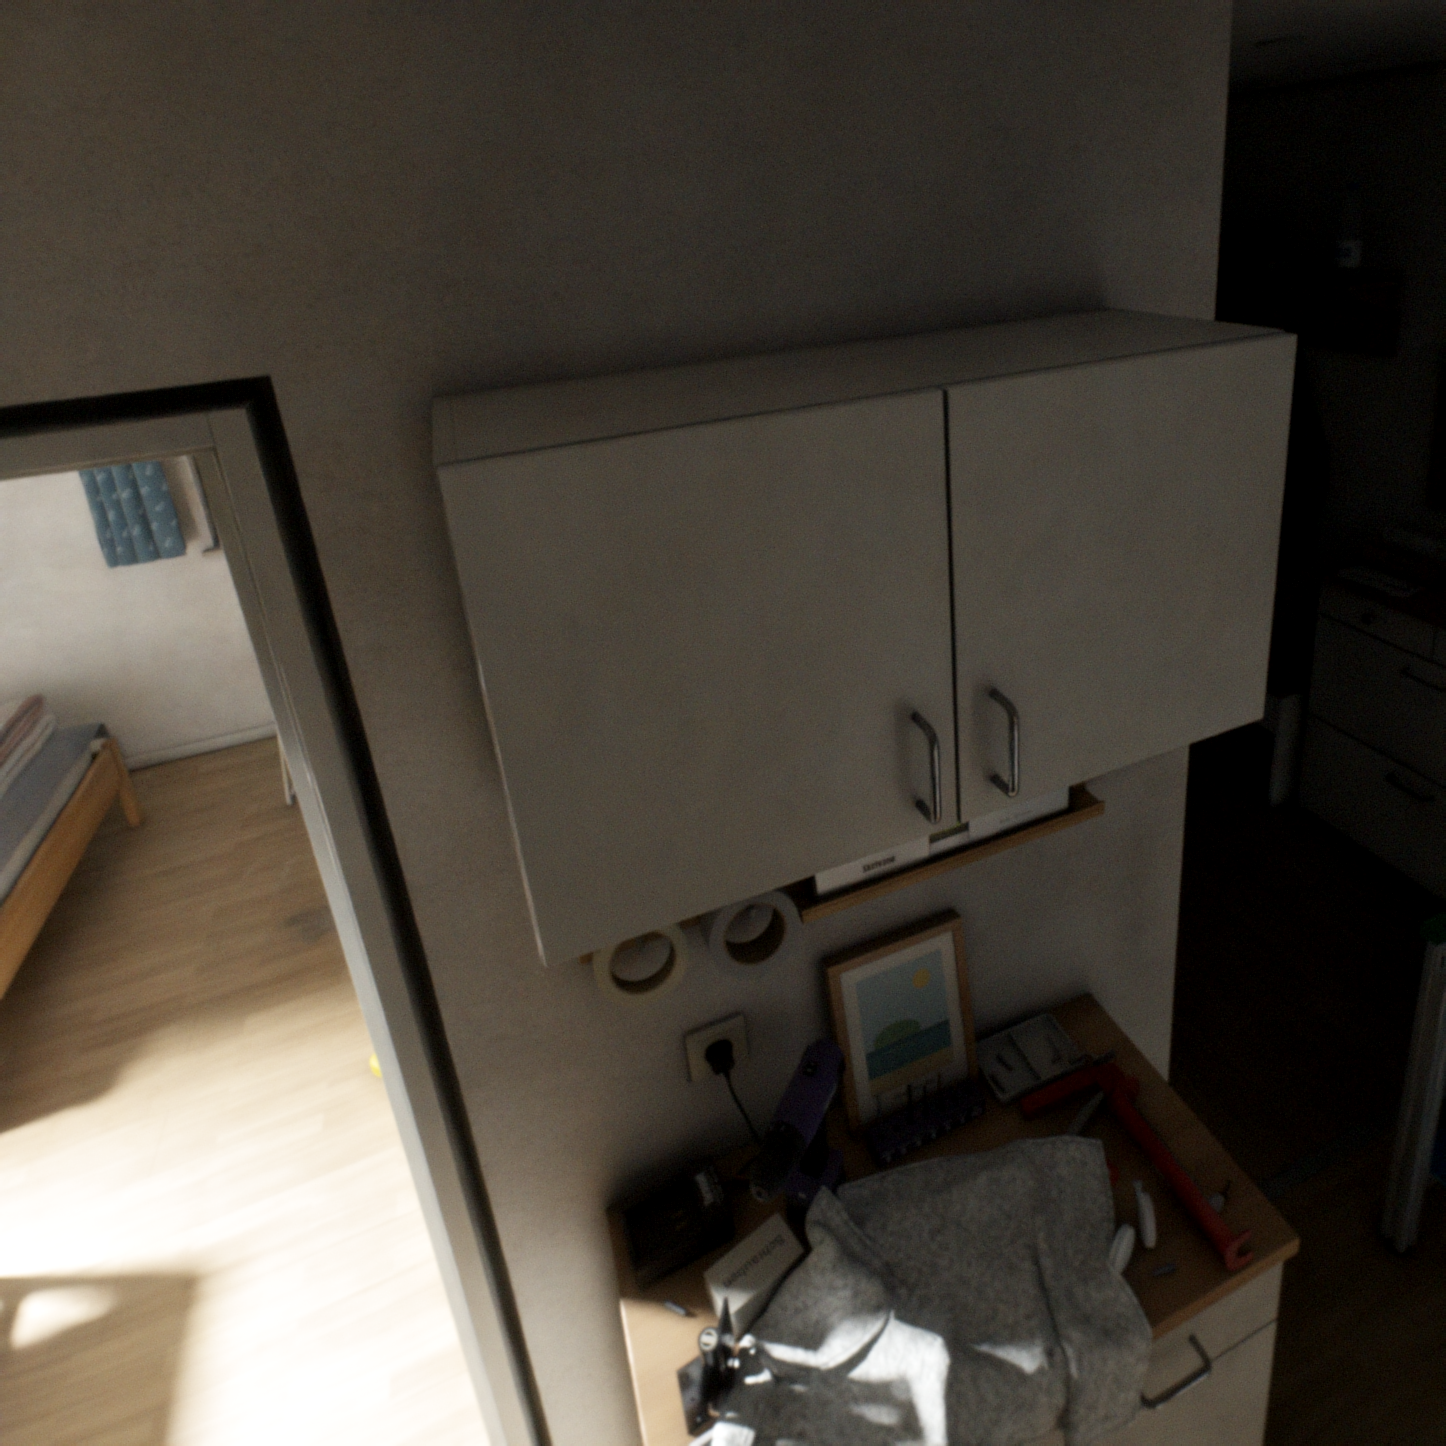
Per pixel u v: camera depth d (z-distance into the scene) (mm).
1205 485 923
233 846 3478
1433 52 2384
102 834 3609
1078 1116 1305
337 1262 2056
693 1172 1243
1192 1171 1250
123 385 801
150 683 3980
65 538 3722
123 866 3414
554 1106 1180
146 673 3963
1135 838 1477
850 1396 1037
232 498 856
